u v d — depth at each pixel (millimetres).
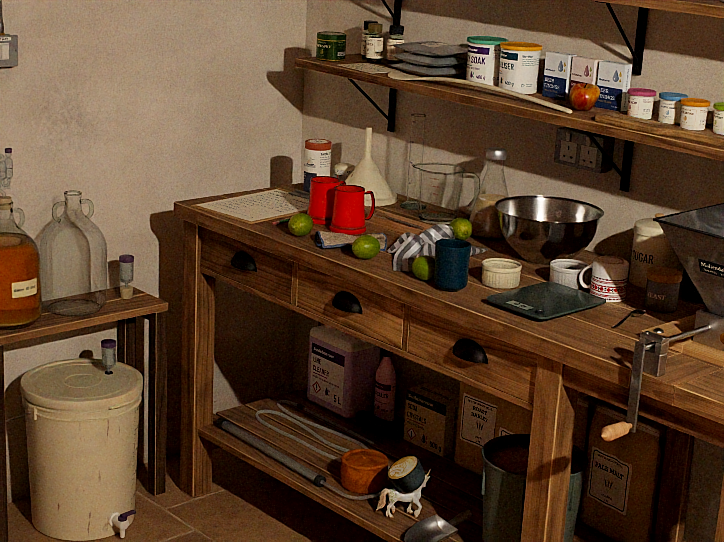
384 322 3176
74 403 3477
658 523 3285
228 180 4040
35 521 3658
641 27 3184
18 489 3813
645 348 2558
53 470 3555
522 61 3337
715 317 2680
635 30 3213
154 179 3862
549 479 2848
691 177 3161
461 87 3416
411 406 3783
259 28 3979
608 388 2702
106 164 3744
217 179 4012
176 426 4138
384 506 3425
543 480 2861
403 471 3317
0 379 3452
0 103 3487
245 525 3747
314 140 3806
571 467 3109
